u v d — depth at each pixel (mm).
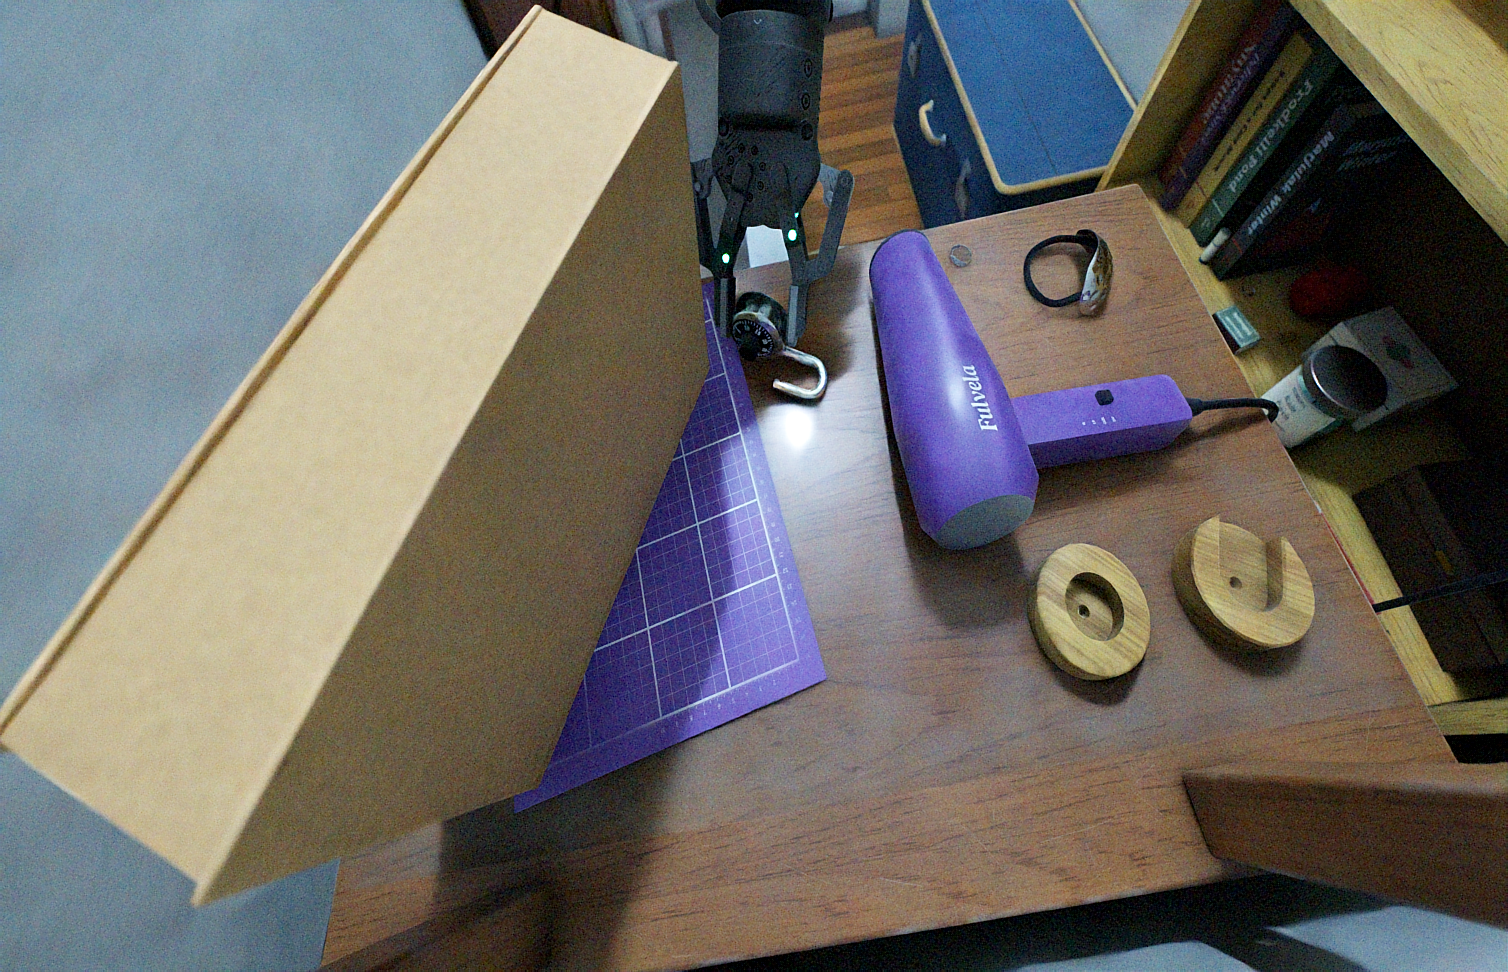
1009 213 442
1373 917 278
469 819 312
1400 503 580
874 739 304
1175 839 271
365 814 158
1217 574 298
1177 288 396
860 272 436
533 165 189
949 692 308
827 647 326
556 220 181
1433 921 263
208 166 321
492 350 163
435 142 188
